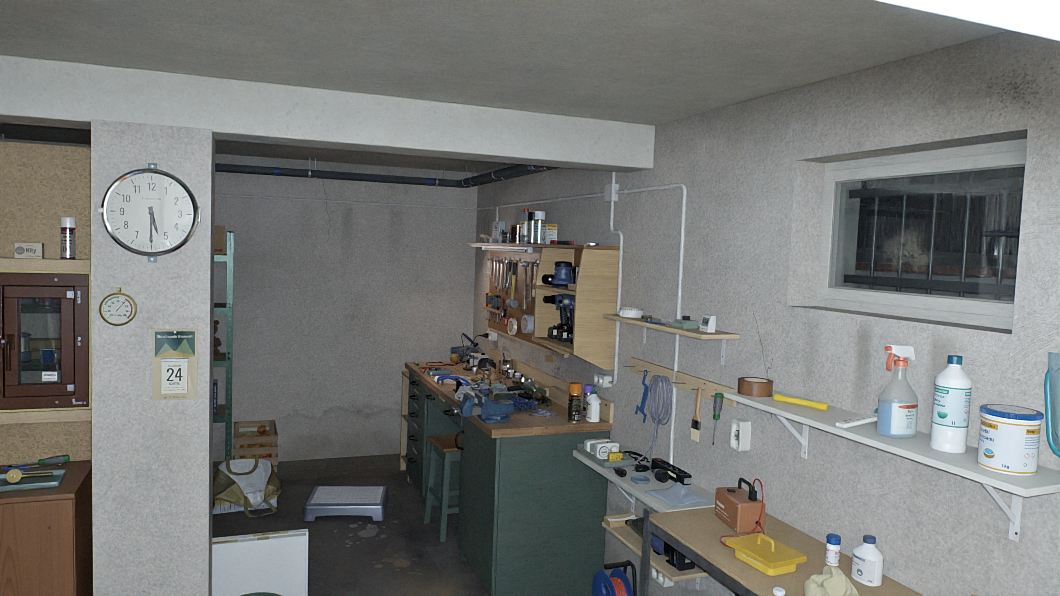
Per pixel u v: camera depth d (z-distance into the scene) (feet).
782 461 8.291
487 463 11.791
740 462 8.991
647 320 10.161
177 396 8.606
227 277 15.889
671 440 10.338
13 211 9.154
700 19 5.919
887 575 6.914
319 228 17.867
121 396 8.396
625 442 11.693
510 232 15.407
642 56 7.116
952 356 5.893
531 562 11.748
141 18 6.437
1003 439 5.324
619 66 7.538
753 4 5.513
